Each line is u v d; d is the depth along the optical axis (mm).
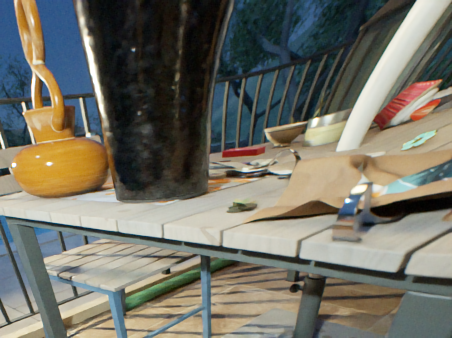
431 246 266
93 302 1711
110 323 1617
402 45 729
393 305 1451
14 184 1064
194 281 1913
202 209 463
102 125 505
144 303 1755
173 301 1734
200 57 427
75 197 674
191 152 490
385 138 818
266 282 1790
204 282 1215
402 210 328
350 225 275
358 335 1205
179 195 525
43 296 923
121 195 556
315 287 1030
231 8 432
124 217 485
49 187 647
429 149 592
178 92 438
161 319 1590
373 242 289
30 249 844
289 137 1105
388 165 418
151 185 516
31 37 560
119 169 525
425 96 905
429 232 291
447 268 254
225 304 1640
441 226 298
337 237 292
